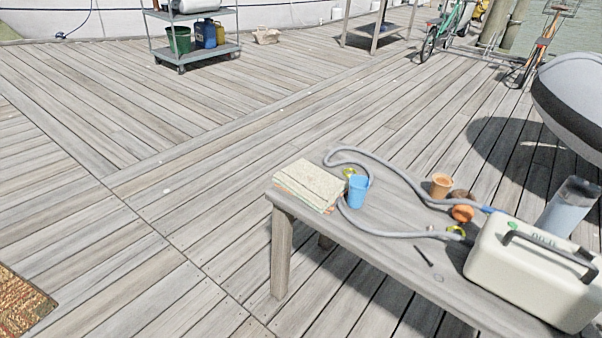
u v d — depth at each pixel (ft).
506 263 2.475
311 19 21.231
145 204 6.182
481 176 7.684
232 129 8.755
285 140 8.462
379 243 3.103
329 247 5.583
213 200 6.398
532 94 7.055
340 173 3.998
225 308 4.577
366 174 4.016
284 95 10.901
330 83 12.042
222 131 8.633
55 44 13.719
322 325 4.469
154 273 4.970
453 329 4.542
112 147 7.682
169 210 6.094
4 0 13.410
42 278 4.779
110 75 11.315
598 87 5.843
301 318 4.531
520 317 2.564
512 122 10.269
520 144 9.112
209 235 5.661
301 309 4.641
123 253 5.230
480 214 3.540
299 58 14.304
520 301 2.536
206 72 12.159
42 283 4.714
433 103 11.125
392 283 5.094
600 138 5.594
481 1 22.709
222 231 5.755
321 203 3.410
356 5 23.132
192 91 10.649
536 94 6.863
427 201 3.533
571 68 6.403
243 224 5.927
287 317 4.530
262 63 13.417
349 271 5.229
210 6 11.676
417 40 18.482
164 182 6.752
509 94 12.308
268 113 9.682
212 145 8.044
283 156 7.840
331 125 9.318
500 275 2.549
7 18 13.972
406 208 3.543
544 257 2.453
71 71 11.384
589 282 2.245
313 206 3.441
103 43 14.254
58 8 14.106
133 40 14.918
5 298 4.484
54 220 5.708
